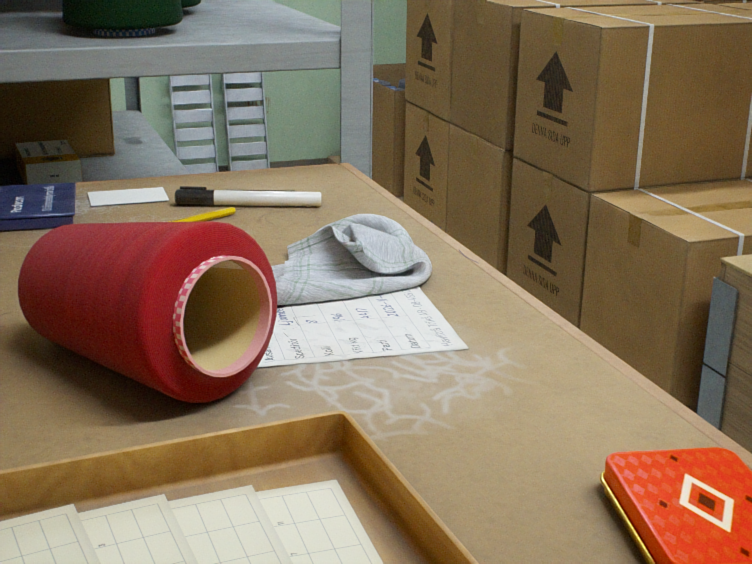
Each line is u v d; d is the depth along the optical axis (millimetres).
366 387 689
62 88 2551
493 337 768
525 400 675
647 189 2720
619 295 2600
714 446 623
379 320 793
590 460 605
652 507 523
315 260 880
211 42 1219
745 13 2859
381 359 730
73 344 682
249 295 675
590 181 2673
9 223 980
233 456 574
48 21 1378
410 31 3691
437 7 3444
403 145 4044
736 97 2749
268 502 551
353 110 1295
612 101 2622
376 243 862
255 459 580
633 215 2505
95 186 1132
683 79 2674
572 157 2731
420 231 1001
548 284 2918
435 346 748
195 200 1061
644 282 2494
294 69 1258
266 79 4729
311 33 1305
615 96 2620
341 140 1302
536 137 2894
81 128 2597
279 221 1024
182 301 616
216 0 1652
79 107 2579
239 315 682
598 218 2651
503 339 765
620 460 566
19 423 637
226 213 1032
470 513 553
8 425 634
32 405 659
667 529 505
